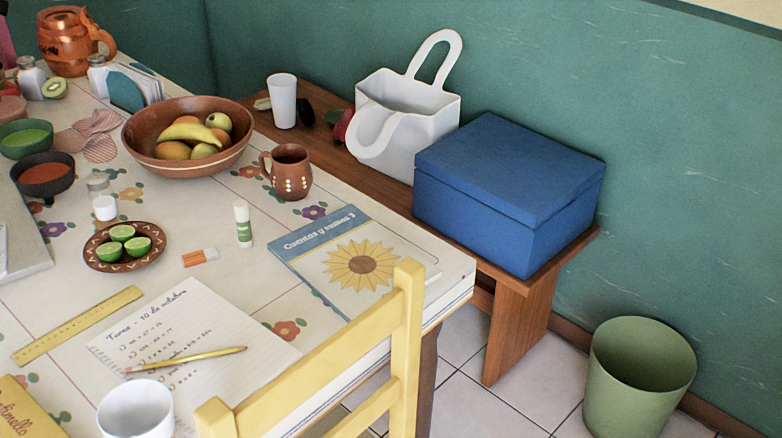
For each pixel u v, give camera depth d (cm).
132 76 158.0
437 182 172.0
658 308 184.4
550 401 194.4
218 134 141.9
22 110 149.9
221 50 277.7
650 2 149.8
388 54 212.7
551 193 161.5
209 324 110.0
